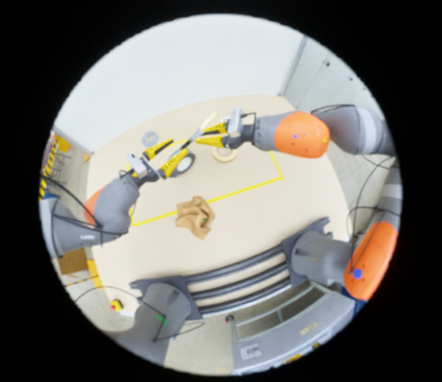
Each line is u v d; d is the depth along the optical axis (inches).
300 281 17.12
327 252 11.84
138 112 23.69
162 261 19.82
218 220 21.80
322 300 23.42
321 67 20.96
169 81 19.25
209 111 27.88
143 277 18.71
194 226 18.91
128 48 6.96
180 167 22.58
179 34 8.51
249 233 21.30
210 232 21.31
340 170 55.58
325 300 22.54
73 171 54.90
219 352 30.26
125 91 15.98
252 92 29.30
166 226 21.40
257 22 6.93
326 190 23.31
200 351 30.22
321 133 7.49
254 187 23.20
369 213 48.68
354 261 6.01
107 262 18.74
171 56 13.08
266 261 20.05
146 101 21.82
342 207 22.33
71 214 5.18
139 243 20.43
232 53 15.54
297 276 17.44
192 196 22.73
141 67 12.60
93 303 31.87
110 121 20.79
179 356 27.41
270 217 21.94
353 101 38.70
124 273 18.53
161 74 16.55
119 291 17.11
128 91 16.44
